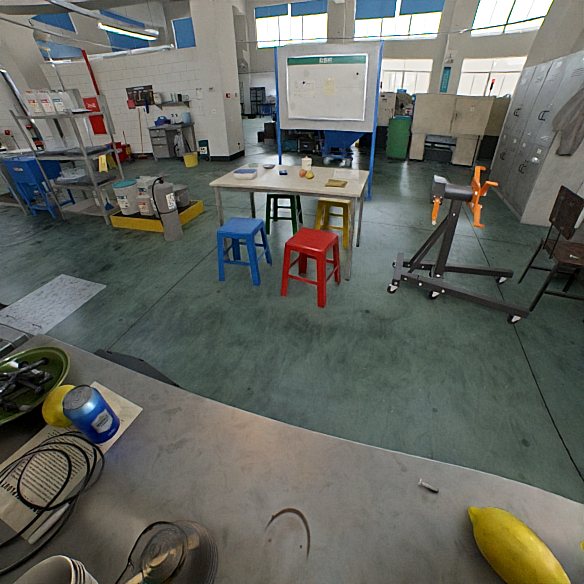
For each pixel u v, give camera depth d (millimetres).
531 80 3577
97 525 411
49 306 2219
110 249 3036
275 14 15060
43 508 421
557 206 1888
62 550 392
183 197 3541
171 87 6297
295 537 399
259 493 453
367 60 3125
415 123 5804
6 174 3793
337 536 399
